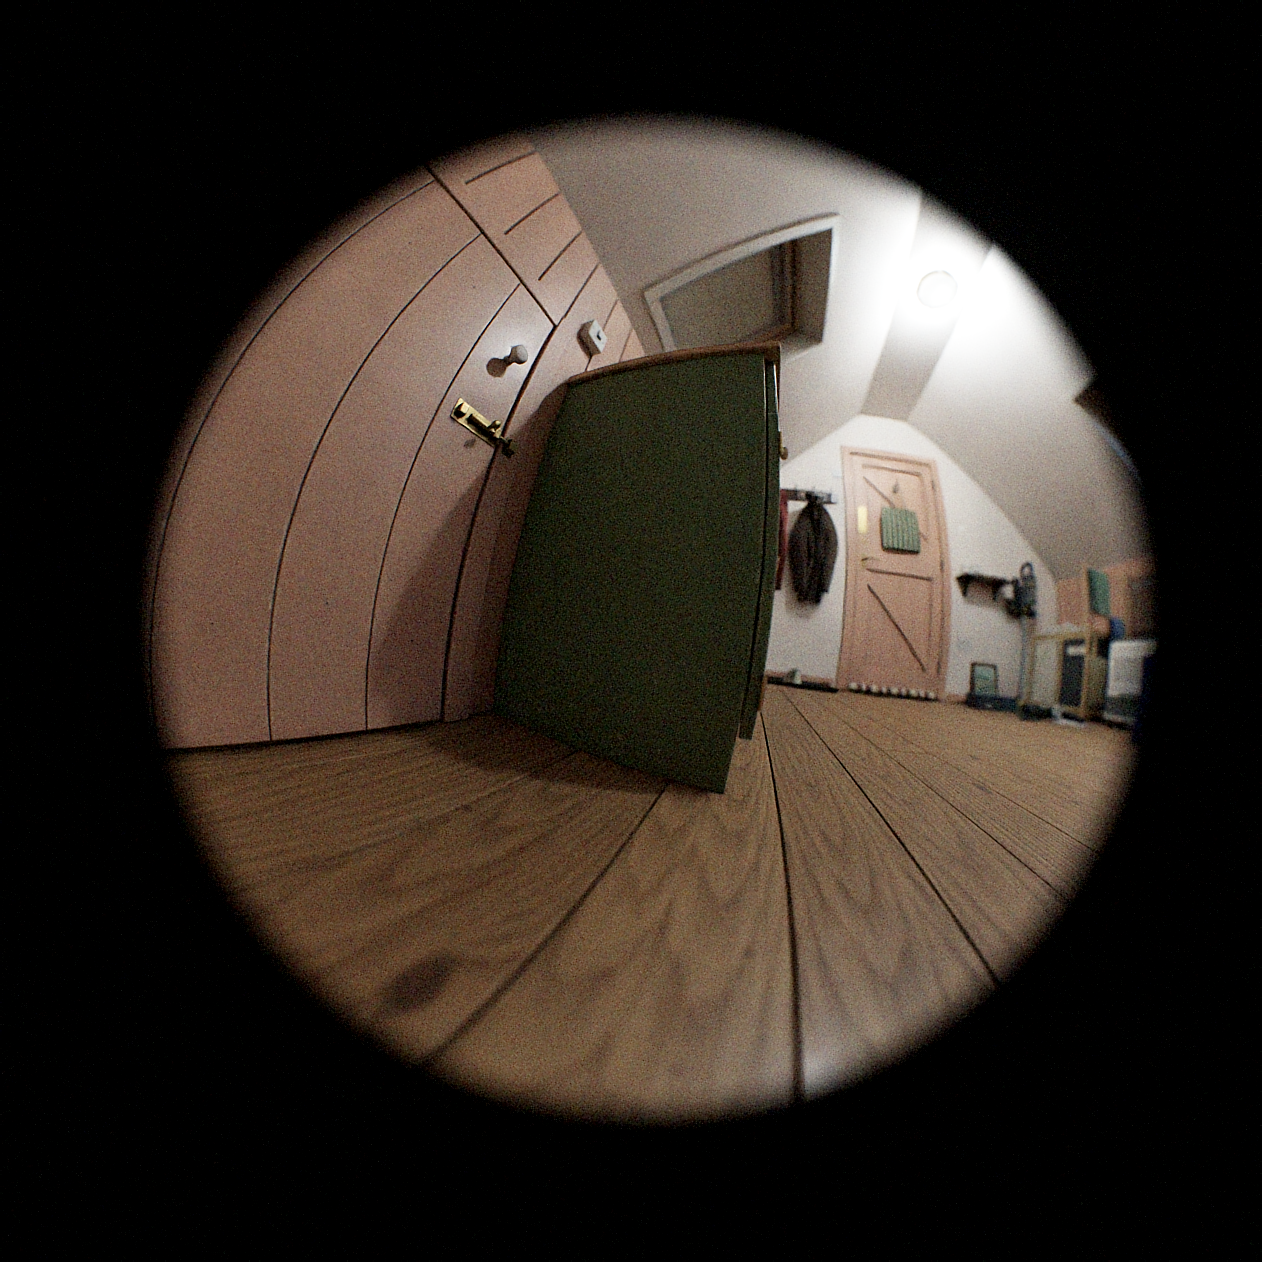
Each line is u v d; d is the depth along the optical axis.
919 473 1.683
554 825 0.220
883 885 0.143
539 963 0.087
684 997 0.077
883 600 1.764
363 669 0.253
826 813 0.275
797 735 0.619
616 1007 0.069
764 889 0.162
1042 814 0.147
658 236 0.431
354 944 0.051
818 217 0.390
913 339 0.993
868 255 0.540
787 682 1.667
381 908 0.080
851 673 1.801
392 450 0.242
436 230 0.135
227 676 0.105
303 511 0.166
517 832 0.197
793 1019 0.059
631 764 0.375
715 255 0.522
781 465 2.089
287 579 0.162
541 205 0.243
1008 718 0.839
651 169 0.233
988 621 1.395
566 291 0.413
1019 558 1.283
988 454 1.189
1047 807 0.154
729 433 0.377
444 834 0.164
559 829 0.216
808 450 2.053
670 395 0.422
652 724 0.371
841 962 0.085
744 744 0.531
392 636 0.289
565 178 0.215
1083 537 0.716
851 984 0.068
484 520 0.406
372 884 0.092
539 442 0.496
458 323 0.248
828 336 1.003
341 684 0.226
